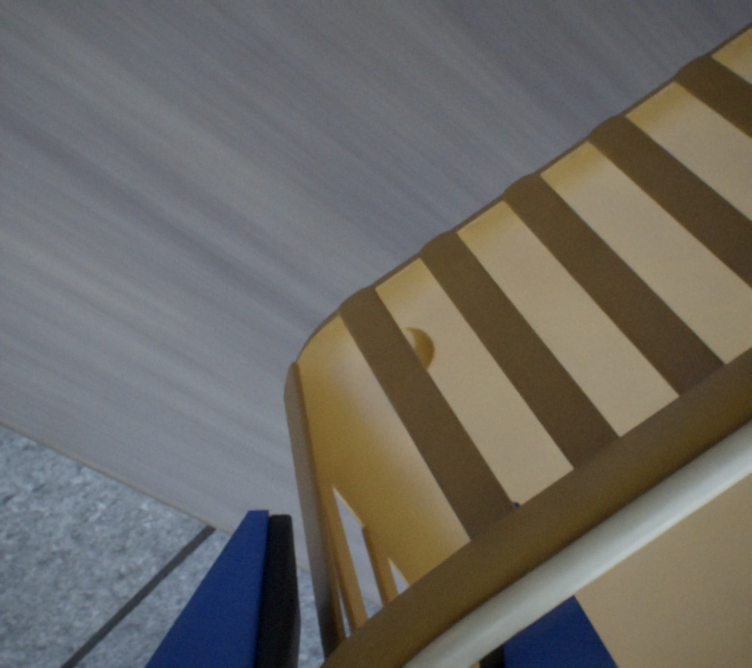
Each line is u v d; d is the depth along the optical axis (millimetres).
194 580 1870
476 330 212
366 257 320
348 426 247
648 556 272
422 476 256
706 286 256
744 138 248
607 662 172
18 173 276
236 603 182
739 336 260
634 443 172
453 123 310
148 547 1810
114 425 317
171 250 299
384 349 219
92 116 276
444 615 171
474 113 311
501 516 183
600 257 209
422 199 317
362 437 249
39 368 301
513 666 172
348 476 246
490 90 309
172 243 298
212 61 280
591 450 183
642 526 166
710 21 323
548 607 167
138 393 315
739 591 278
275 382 328
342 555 226
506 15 301
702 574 275
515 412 256
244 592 183
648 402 261
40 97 270
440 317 247
